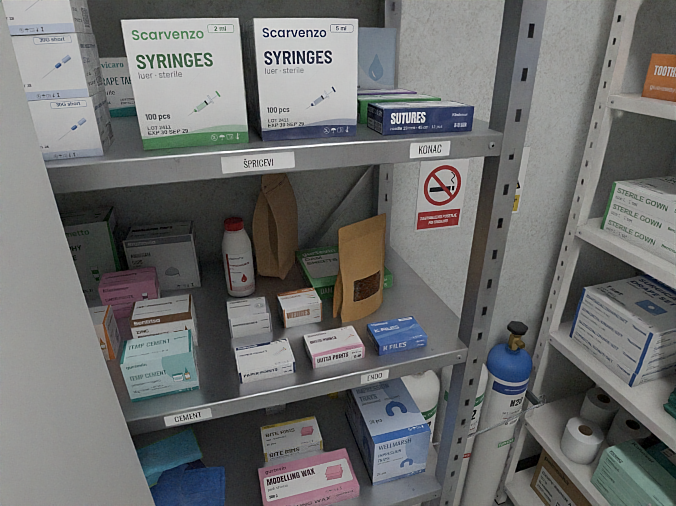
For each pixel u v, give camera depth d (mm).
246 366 632
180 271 853
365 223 726
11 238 271
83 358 374
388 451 836
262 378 637
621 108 988
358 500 845
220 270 941
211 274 925
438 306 814
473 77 1003
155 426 581
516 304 1385
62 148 427
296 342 718
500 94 541
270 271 903
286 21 447
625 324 1111
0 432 225
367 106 563
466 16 935
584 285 1451
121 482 423
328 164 495
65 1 375
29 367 271
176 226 858
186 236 825
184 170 450
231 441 973
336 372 653
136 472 484
